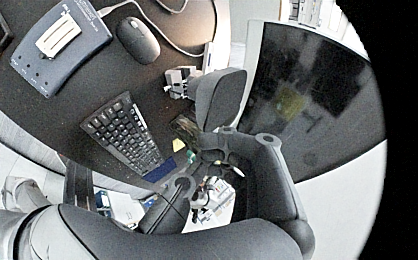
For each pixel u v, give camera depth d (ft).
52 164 2.158
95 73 0.367
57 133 0.416
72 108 0.406
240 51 2.961
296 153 0.318
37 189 0.307
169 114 0.906
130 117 0.668
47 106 0.286
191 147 0.872
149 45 0.331
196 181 0.227
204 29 0.392
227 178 0.227
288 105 0.276
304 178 0.254
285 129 0.368
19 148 0.981
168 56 0.500
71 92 0.347
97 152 0.730
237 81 0.301
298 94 0.176
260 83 0.394
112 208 4.165
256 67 0.344
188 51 0.519
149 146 1.009
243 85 0.352
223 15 0.284
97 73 0.373
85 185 1.773
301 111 0.199
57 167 2.365
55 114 0.347
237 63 3.595
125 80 0.496
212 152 0.238
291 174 0.391
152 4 0.184
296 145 0.306
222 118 0.457
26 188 0.211
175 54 0.506
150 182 1.794
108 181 4.754
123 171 1.111
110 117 0.557
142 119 0.739
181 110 0.952
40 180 1.470
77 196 1.390
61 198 1.945
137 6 0.165
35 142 1.392
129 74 0.481
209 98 0.323
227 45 0.562
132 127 0.725
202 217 8.287
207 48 0.513
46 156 1.863
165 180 2.190
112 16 0.177
